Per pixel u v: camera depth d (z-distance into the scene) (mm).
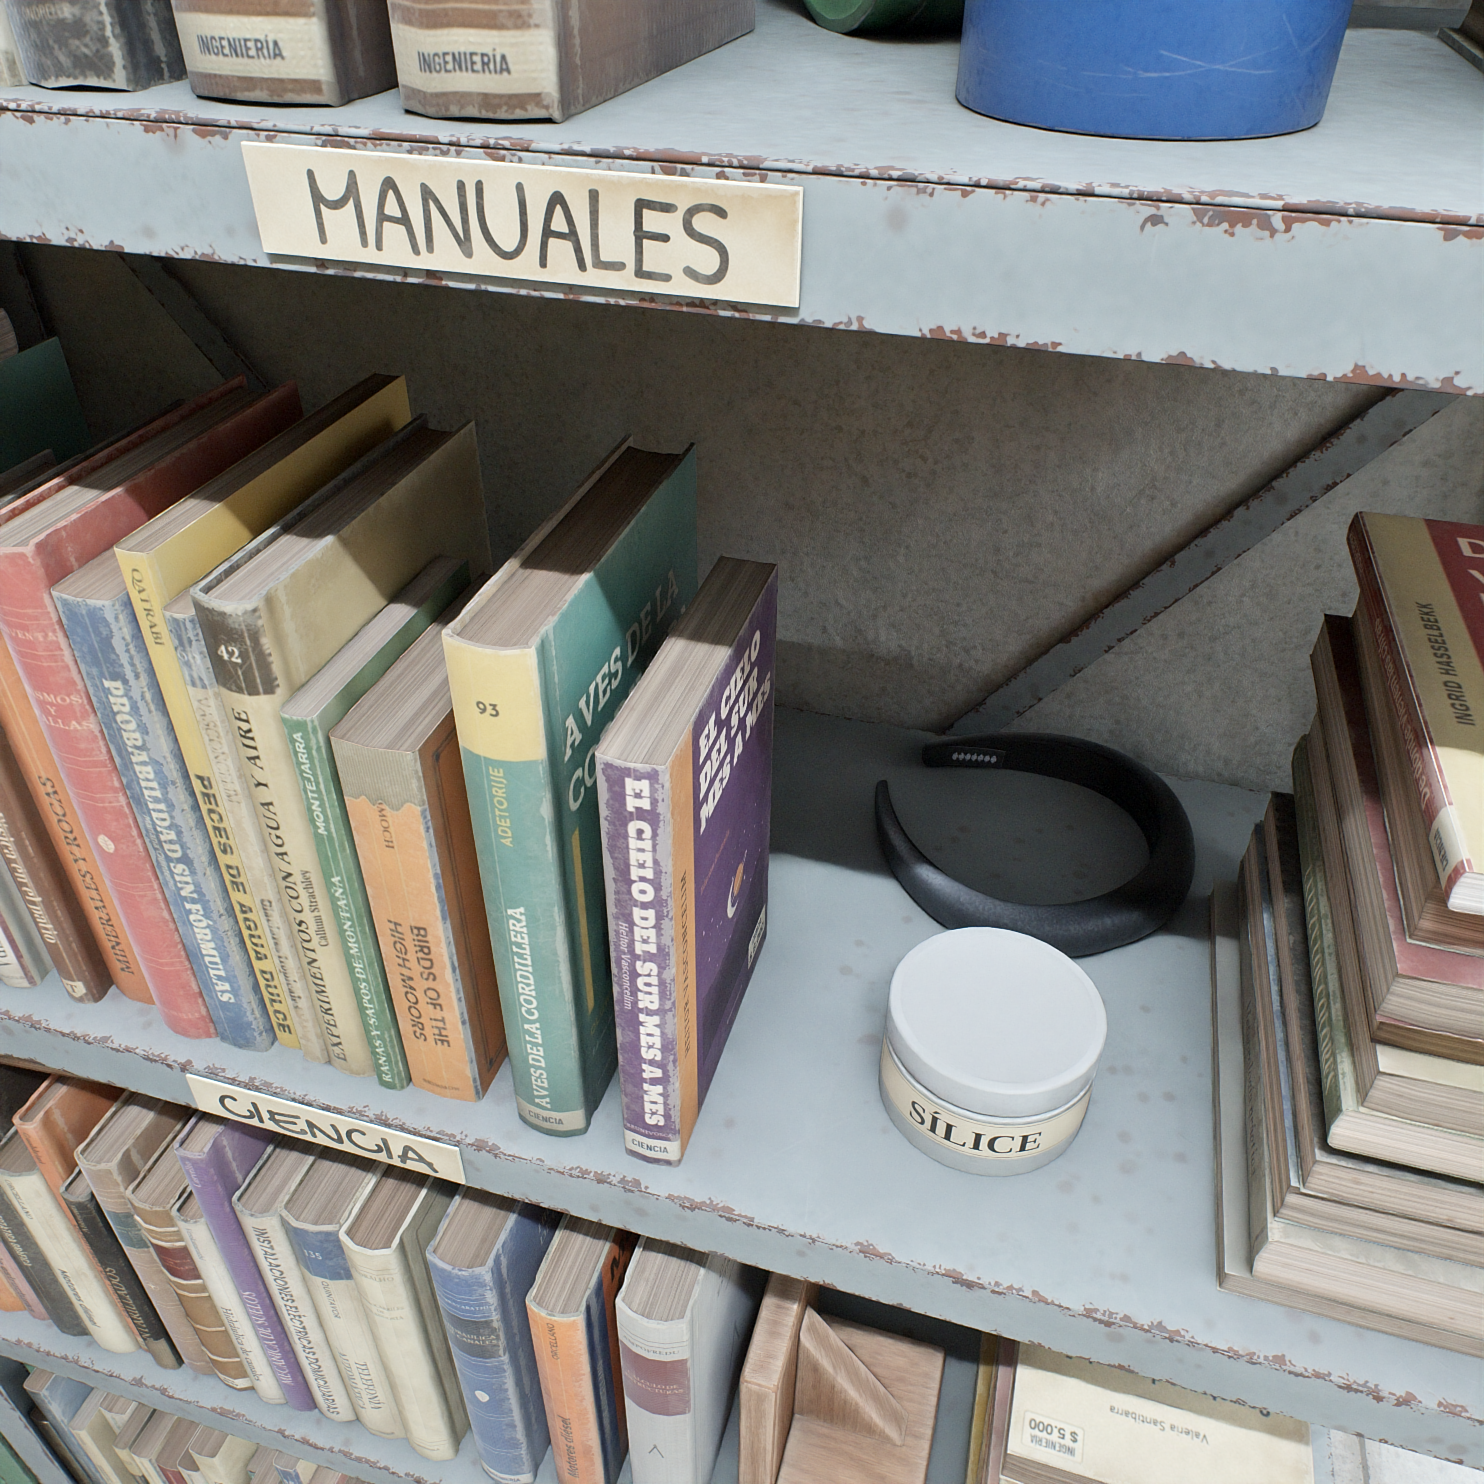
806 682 714
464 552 492
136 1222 659
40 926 504
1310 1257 408
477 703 356
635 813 364
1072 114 255
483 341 645
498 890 403
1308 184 224
